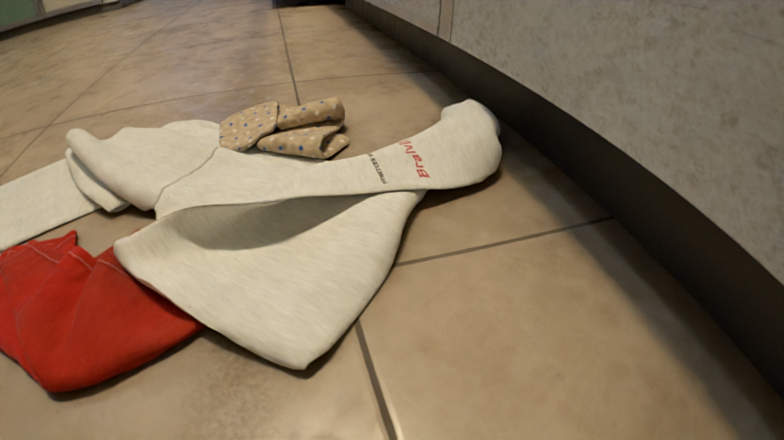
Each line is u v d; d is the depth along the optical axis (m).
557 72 0.243
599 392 0.177
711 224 0.208
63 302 0.180
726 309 0.199
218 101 0.485
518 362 0.194
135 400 0.161
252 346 0.184
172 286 0.200
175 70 0.625
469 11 0.339
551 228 0.287
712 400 0.164
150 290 0.213
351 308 0.214
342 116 0.409
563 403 0.173
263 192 0.262
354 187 0.271
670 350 0.194
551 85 0.253
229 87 0.531
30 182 0.312
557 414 0.168
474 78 0.493
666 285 0.238
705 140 0.147
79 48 0.948
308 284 0.219
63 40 1.166
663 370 0.184
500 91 0.439
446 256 0.260
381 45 0.742
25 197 0.291
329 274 0.227
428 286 0.238
